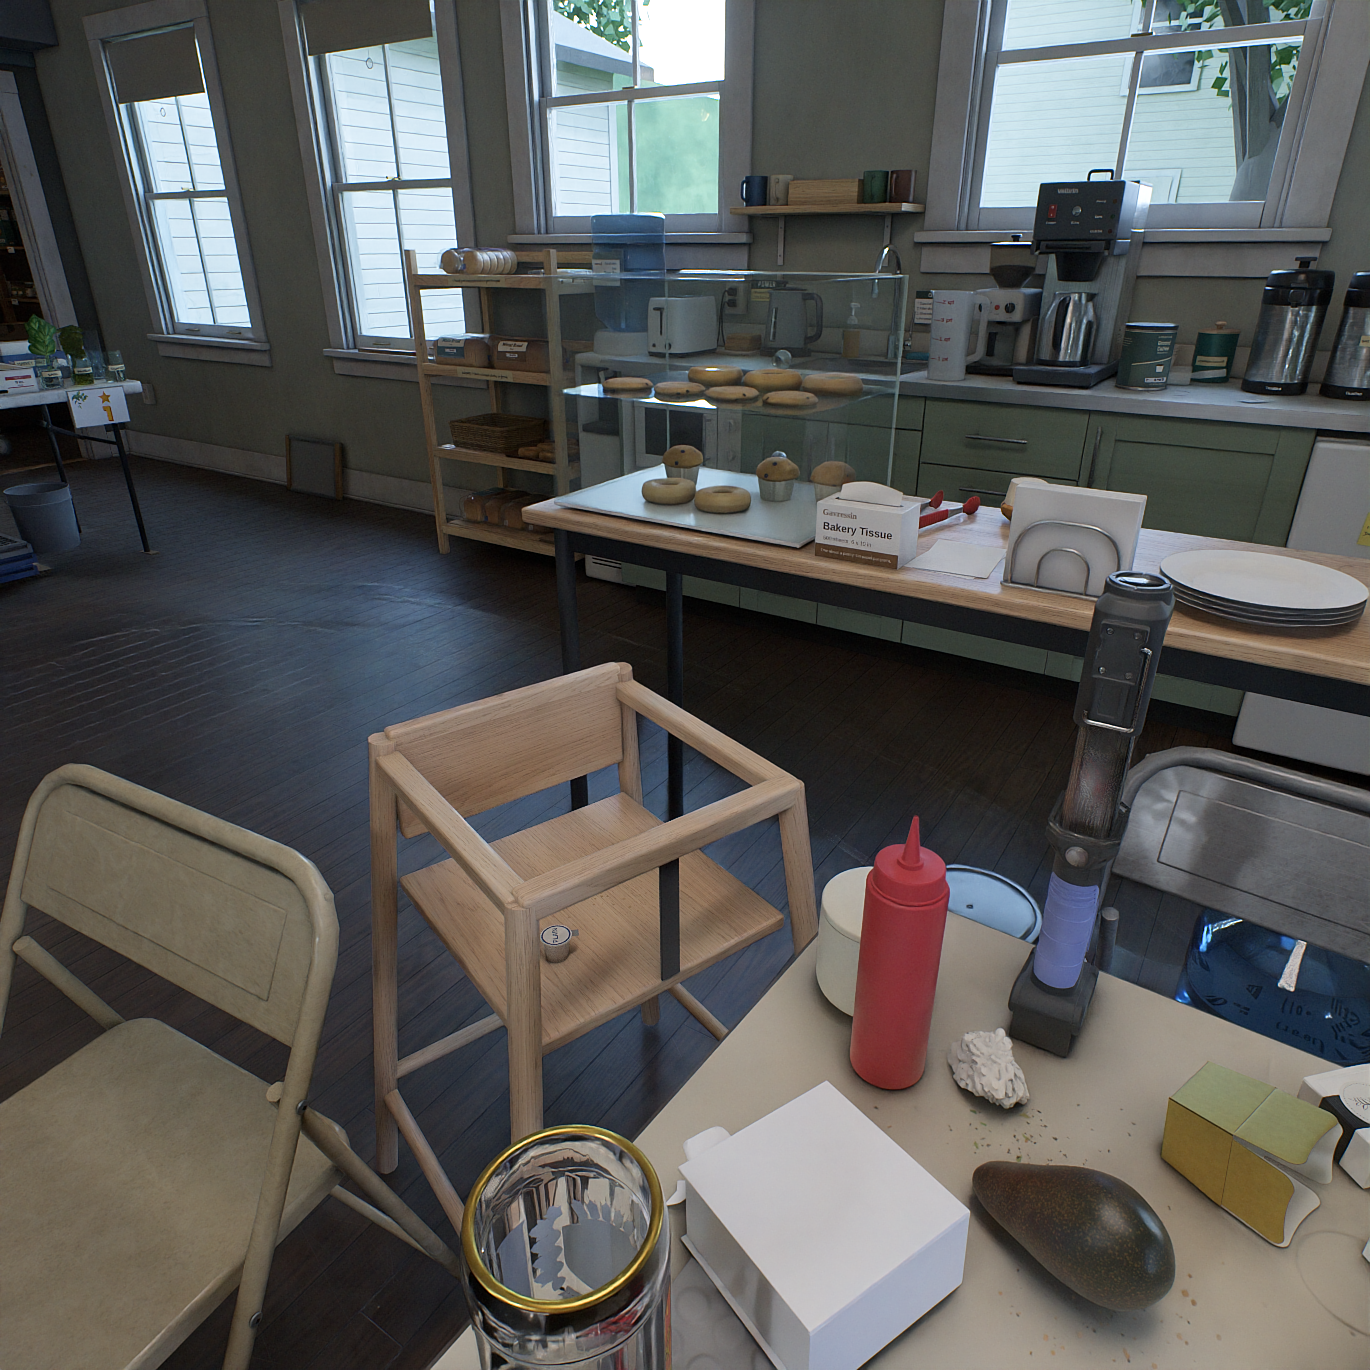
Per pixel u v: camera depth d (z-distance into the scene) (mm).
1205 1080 590
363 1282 1247
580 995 985
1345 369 2320
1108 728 566
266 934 832
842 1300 451
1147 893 1997
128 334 5772
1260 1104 565
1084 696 572
